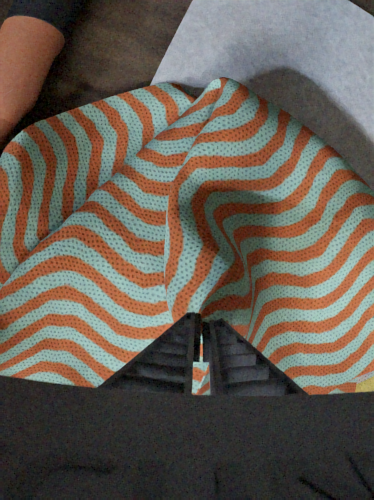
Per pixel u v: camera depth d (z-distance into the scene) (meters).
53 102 0.224
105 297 0.208
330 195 0.219
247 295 0.176
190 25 0.237
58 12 0.191
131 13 0.233
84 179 0.221
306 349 0.239
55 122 0.207
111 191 0.213
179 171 0.196
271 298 0.229
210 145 0.196
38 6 0.184
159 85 0.231
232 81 0.206
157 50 0.237
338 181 0.219
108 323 0.212
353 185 0.222
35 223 0.202
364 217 0.222
